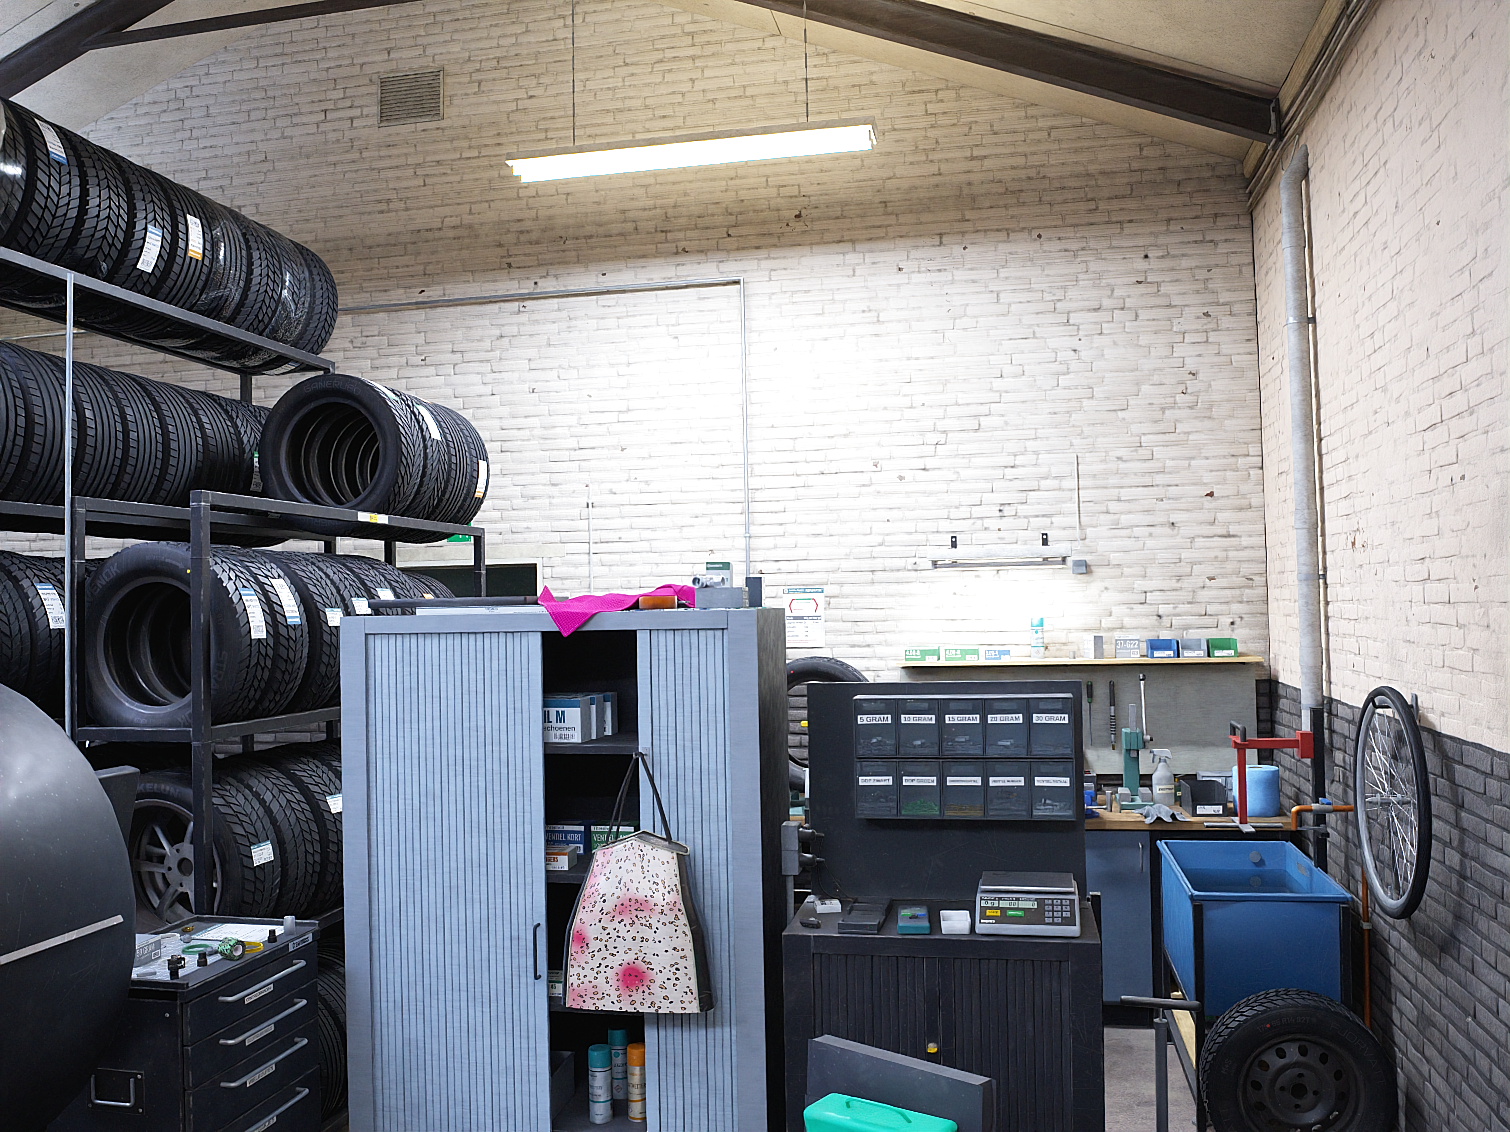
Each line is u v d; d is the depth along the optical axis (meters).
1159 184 5.939
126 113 7.132
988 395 6.071
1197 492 5.856
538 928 3.306
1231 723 4.629
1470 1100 3.227
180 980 2.868
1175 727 5.824
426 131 6.734
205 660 3.566
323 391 4.706
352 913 3.409
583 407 6.492
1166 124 5.758
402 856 3.397
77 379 4.073
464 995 3.347
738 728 3.206
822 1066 2.619
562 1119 3.377
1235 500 5.821
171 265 4.497
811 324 6.261
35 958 2.425
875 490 6.168
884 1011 3.117
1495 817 3.042
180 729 3.562
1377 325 3.934
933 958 3.093
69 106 6.958
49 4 6.148
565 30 6.587
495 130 6.648
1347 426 4.330
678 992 3.045
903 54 6.033
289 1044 3.201
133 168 4.360
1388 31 3.682
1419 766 3.363
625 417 6.443
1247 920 4.098
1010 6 5.144
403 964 3.386
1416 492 3.596
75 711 3.635
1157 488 5.896
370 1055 3.385
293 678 3.918
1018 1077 3.047
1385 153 3.766
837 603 6.187
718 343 6.360
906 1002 3.108
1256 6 4.452
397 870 3.399
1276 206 5.321
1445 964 3.424
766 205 6.332
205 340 4.986
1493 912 3.064
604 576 6.439
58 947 2.487
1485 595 3.085
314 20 6.898
